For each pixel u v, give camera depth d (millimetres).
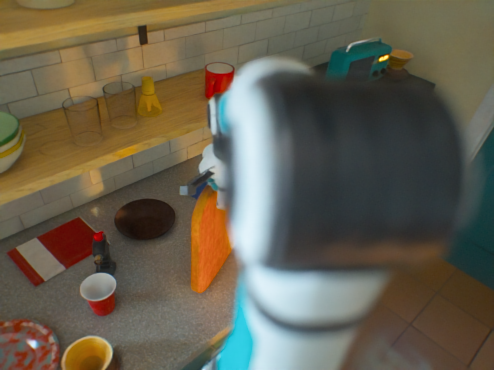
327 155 144
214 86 1093
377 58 1417
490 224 2068
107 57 1049
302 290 186
